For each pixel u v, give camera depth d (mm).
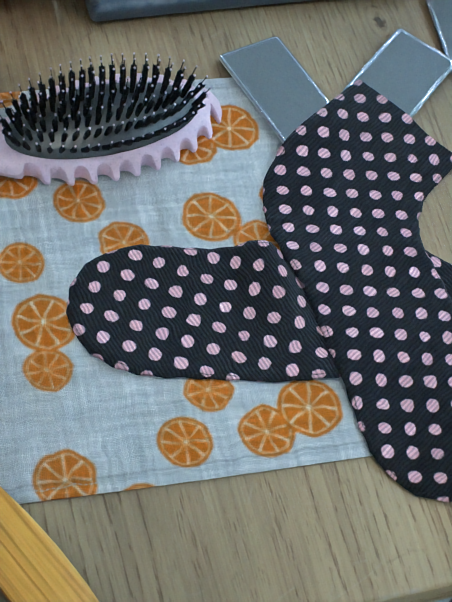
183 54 822
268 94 808
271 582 651
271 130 800
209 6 836
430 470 695
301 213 767
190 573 647
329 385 714
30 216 739
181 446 681
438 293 751
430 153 809
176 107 756
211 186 770
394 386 716
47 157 741
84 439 673
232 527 663
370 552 668
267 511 671
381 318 734
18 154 739
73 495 656
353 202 779
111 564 642
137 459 673
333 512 677
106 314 709
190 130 770
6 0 822
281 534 666
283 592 649
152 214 753
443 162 806
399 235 770
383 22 867
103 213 748
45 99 756
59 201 747
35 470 660
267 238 758
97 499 659
